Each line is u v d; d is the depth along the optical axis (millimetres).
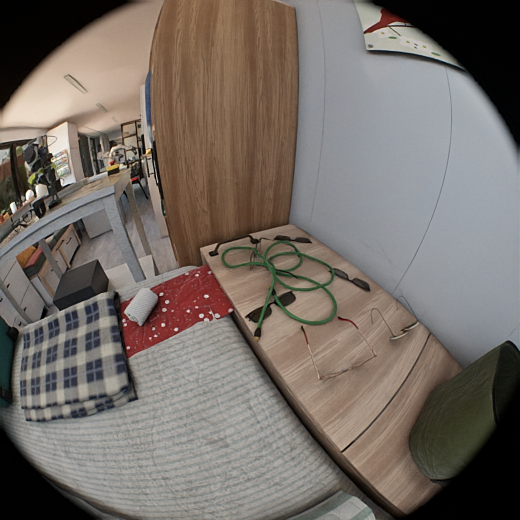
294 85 409
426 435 98
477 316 178
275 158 582
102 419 193
